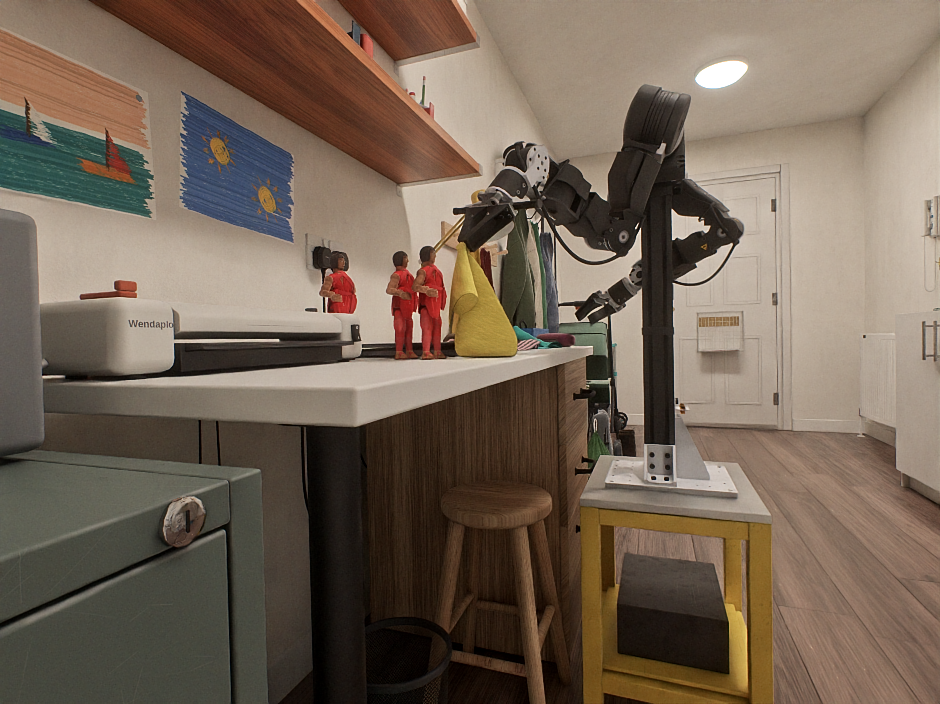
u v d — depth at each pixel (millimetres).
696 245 1139
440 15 1401
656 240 1027
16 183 653
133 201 800
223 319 485
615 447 2761
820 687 1087
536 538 1075
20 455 315
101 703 190
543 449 1156
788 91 3342
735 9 2486
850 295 3799
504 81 2875
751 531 843
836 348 3838
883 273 3460
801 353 3918
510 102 2993
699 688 901
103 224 758
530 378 1163
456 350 750
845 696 1059
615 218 965
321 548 361
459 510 962
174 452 864
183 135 888
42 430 304
